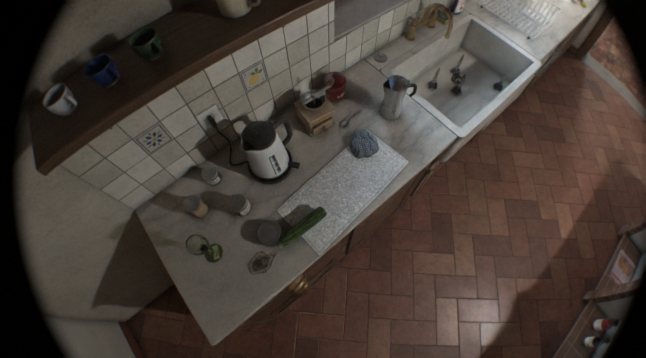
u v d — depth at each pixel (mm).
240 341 1650
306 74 1200
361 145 1150
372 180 1118
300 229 984
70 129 503
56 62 539
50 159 477
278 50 1002
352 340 1663
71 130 502
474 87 1615
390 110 1197
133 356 1496
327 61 1231
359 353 1632
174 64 572
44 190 721
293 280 990
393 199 1384
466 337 1665
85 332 1259
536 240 1925
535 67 1416
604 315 1591
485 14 1599
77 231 923
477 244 1915
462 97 1580
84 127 505
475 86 1618
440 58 1689
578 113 2432
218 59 608
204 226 1036
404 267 1850
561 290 1771
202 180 1116
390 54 1424
